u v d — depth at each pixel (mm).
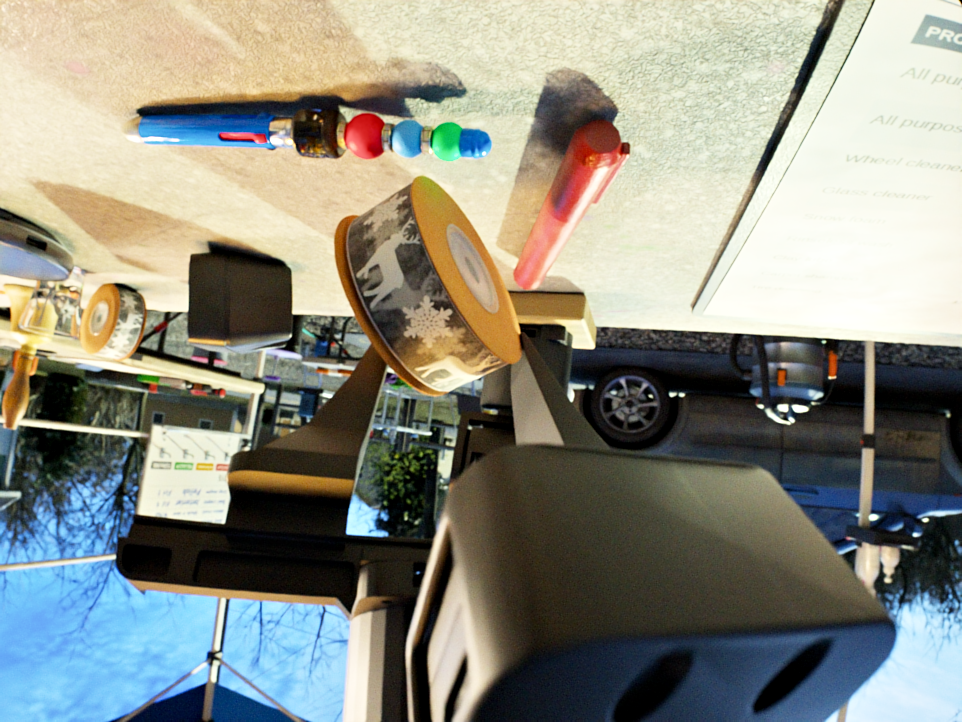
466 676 56
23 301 534
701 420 4048
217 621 2716
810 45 117
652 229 233
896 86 118
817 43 116
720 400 4070
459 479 60
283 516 126
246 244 323
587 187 174
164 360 1580
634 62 135
